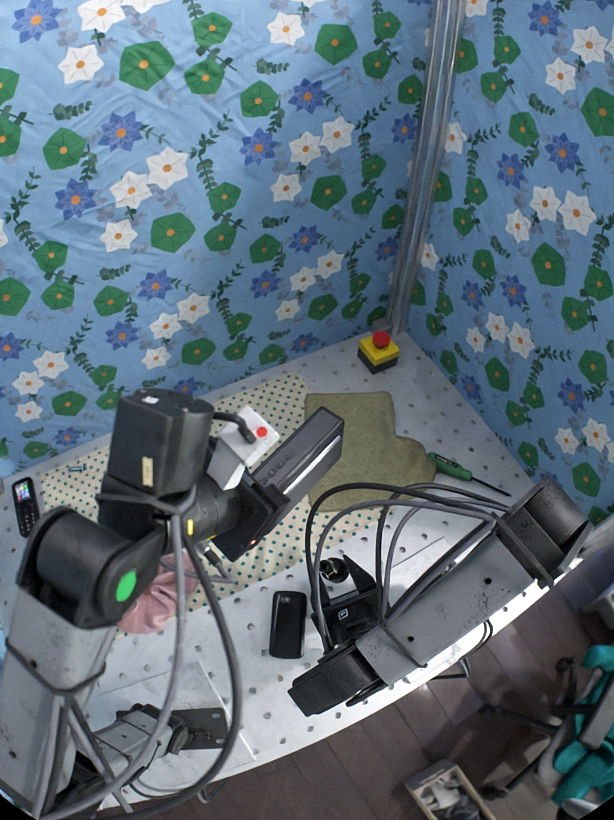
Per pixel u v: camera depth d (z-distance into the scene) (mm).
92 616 214
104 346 726
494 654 1247
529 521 344
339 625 506
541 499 375
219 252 707
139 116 464
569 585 1381
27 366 659
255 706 583
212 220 653
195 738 524
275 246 756
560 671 1175
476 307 817
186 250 672
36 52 318
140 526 279
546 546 331
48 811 142
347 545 765
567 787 575
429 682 1203
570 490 738
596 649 836
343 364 1021
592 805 420
